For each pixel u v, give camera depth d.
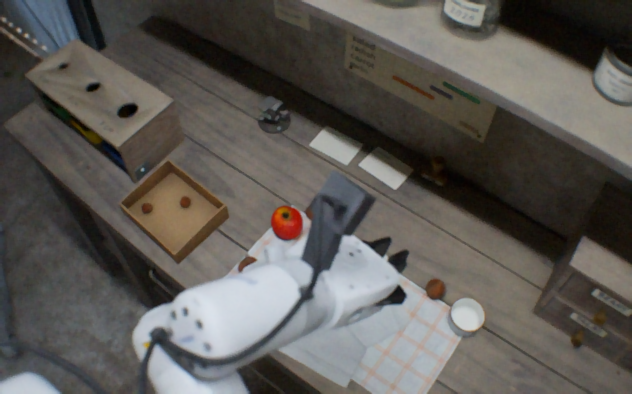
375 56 1.134
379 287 0.529
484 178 1.171
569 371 0.932
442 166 1.145
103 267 1.940
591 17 0.761
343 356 0.946
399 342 0.975
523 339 0.975
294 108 1.330
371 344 0.971
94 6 1.829
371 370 0.944
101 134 1.098
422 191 1.183
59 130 1.287
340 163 1.228
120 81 1.196
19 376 0.370
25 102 2.501
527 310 1.011
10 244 2.012
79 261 1.977
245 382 1.721
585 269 0.829
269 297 0.438
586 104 0.680
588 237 0.865
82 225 1.649
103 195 1.168
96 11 1.845
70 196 1.540
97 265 1.970
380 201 1.166
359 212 0.460
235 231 1.119
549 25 0.784
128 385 1.698
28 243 2.018
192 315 0.401
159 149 1.200
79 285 1.916
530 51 0.742
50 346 1.765
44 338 1.782
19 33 2.759
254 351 0.401
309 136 1.275
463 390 0.919
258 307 0.425
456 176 1.228
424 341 0.977
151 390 1.692
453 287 1.044
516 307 1.016
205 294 0.410
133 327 1.826
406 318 1.002
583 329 0.928
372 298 0.523
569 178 1.008
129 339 1.798
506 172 1.114
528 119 0.683
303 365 0.950
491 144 1.090
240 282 0.438
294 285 0.465
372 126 1.304
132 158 1.134
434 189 1.186
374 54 1.132
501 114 1.019
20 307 1.850
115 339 1.795
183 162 1.227
